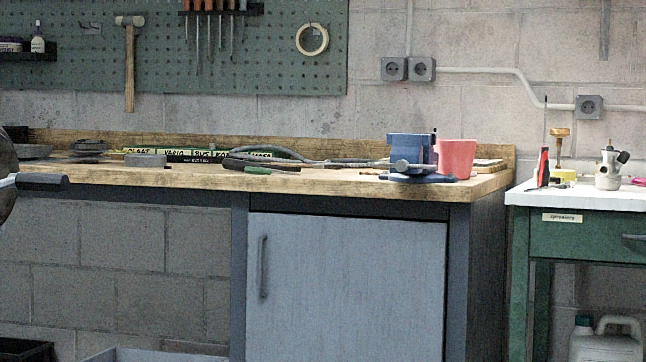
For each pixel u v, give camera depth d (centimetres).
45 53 341.1
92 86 344.4
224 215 335.5
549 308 303.1
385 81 316.7
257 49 328.1
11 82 356.3
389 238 249.6
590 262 246.8
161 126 340.2
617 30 294.5
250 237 260.6
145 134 339.9
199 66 332.1
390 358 251.6
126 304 348.7
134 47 338.7
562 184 259.0
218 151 312.3
